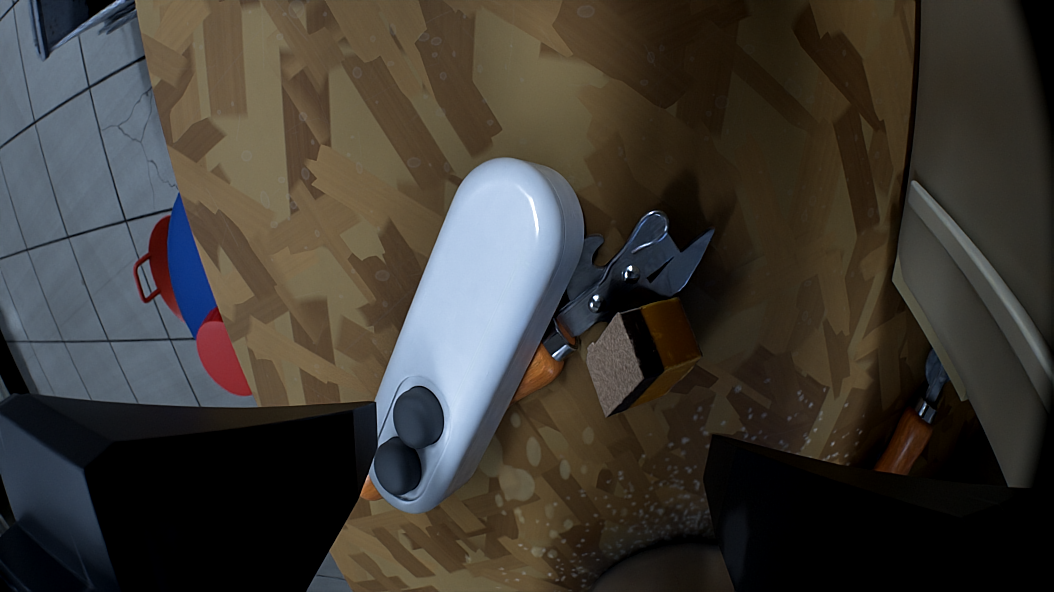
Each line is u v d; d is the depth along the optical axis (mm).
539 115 158
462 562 263
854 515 55
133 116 924
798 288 177
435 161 166
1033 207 75
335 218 178
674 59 146
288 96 159
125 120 928
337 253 184
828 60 139
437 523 248
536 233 135
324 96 159
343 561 275
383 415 161
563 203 143
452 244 146
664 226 158
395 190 172
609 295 169
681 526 241
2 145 964
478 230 142
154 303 1146
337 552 271
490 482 231
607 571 252
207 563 57
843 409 203
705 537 245
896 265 163
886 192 156
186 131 166
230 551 63
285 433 77
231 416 71
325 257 185
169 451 52
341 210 176
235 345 207
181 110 162
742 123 153
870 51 135
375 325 196
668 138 157
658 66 148
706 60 145
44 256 1121
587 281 169
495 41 149
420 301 152
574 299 172
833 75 141
